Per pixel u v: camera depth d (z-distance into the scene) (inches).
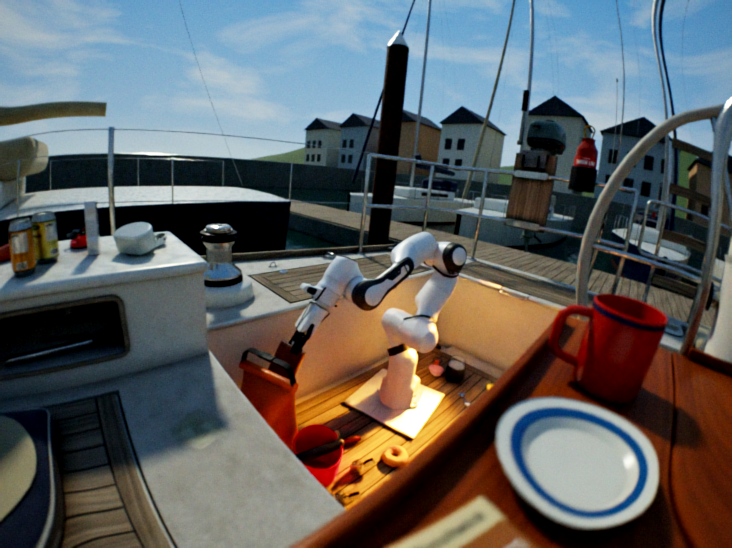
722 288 13.13
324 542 4.87
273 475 18.11
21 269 18.28
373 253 78.51
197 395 24.26
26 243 18.46
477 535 4.89
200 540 12.83
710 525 4.43
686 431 7.20
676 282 49.81
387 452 39.13
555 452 7.75
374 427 44.61
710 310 140.37
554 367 12.61
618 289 169.86
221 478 17.23
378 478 35.91
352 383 54.54
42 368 19.58
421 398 51.26
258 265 60.25
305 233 342.39
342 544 5.17
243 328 39.36
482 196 77.55
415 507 6.38
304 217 340.32
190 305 28.03
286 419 35.62
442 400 51.71
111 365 23.90
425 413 47.69
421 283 66.00
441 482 7.09
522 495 6.57
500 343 62.19
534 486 6.28
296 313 44.81
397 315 47.54
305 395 50.49
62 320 28.75
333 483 34.68
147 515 13.28
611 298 11.79
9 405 15.67
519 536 4.73
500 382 10.31
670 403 9.26
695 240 45.01
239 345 39.54
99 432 18.08
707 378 10.19
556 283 67.49
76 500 11.69
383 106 209.36
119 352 24.60
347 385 53.86
